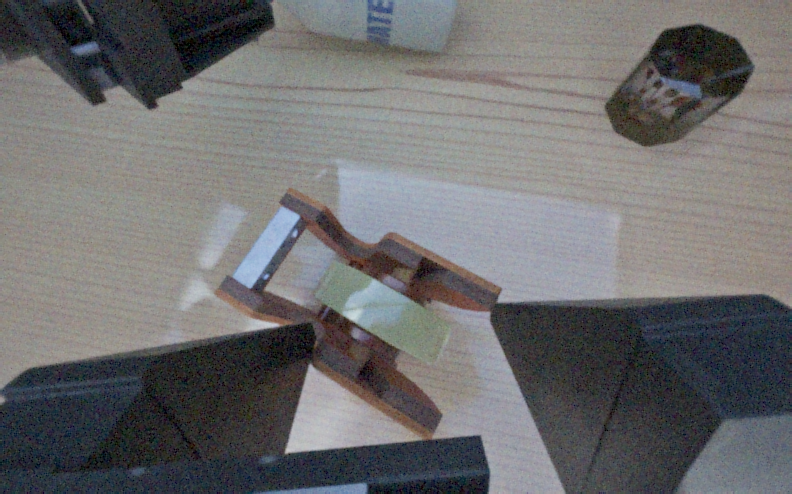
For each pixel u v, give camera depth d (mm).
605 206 229
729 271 211
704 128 243
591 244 222
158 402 55
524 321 102
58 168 264
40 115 282
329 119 264
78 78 131
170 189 253
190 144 264
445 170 245
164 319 222
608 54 269
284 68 283
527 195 235
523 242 225
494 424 192
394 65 277
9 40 125
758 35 266
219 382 72
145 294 228
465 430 192
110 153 266
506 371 201
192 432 62
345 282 123
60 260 239
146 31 128
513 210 232
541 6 288
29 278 236
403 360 206
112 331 221
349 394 201
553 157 243
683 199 228
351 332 131
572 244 222
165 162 260
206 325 219
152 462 53
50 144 272
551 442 90
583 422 71
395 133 257
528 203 233
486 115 257
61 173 262
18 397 53
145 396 53
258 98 275
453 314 213
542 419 95
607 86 259
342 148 255
